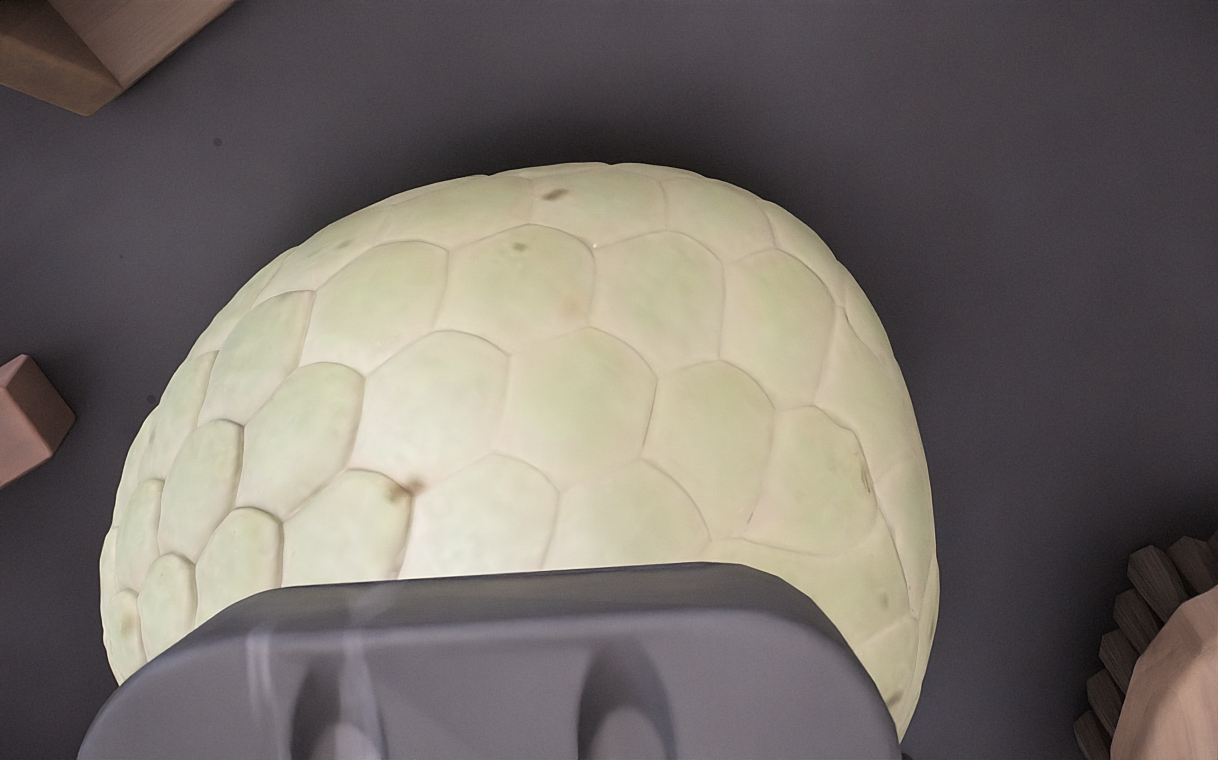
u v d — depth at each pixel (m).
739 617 0.126
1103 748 0.335
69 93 0.292
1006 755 0.348
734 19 0.309
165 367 0.324
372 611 0.133
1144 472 0.333
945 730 0.346
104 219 0.317
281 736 0.126
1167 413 0.330
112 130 0.313
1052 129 0.315
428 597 0.139
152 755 0.126
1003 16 0.310
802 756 0.126
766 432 0.258
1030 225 0.320
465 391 0.244
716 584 0.139
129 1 0.297
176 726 0.126
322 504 0.241
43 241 0.318
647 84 0.312
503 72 0.311
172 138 0.313
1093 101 0.314
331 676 0.126
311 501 0.243
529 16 0.309
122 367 0.324
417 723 0.126
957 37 0.311
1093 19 0.310
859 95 0.313
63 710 0.342
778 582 0.145
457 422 0.242
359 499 0.240
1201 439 0.331
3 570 0.334
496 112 0.313
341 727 0.128
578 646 0.126
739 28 0.310
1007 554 0.337
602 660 0.126
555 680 0.126
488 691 0.126
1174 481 0.333
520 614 0.127
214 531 0.248
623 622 0.126
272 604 0.140
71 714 0.342
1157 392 0.329
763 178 0.317
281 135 0.313
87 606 0.336
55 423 0.317
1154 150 0.317
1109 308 0.324
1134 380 0.328
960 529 0.335
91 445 0.328
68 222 0.317
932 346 0.326
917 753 0.348
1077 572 0.338
